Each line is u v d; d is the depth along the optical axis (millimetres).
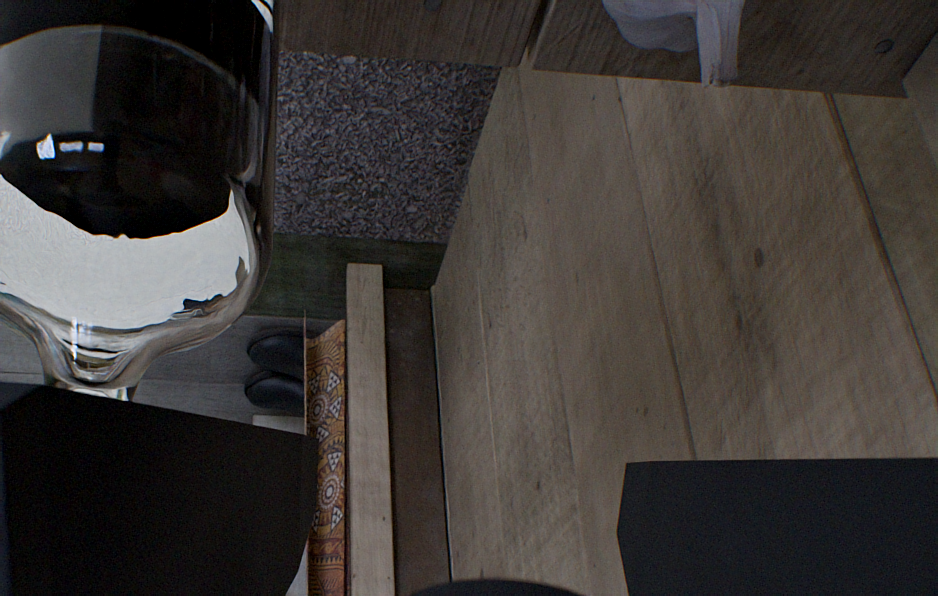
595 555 967
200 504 92
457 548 1550
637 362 889
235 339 2038
